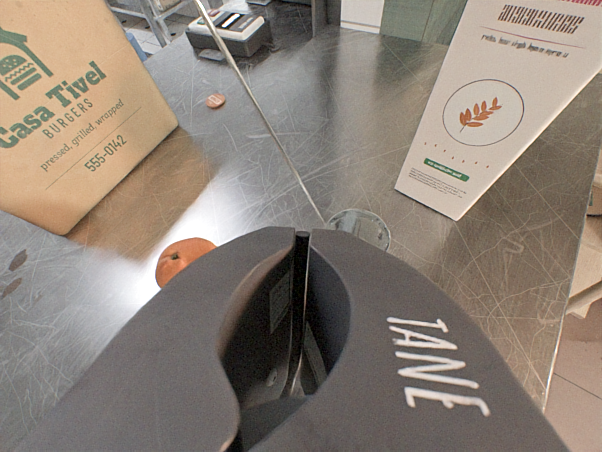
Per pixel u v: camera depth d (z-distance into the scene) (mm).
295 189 287
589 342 963
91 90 298
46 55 255
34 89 257
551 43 119
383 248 214
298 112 350
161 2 2290
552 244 224
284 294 82
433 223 247
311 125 335
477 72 146
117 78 316
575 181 251
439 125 185
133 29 2803
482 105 157
